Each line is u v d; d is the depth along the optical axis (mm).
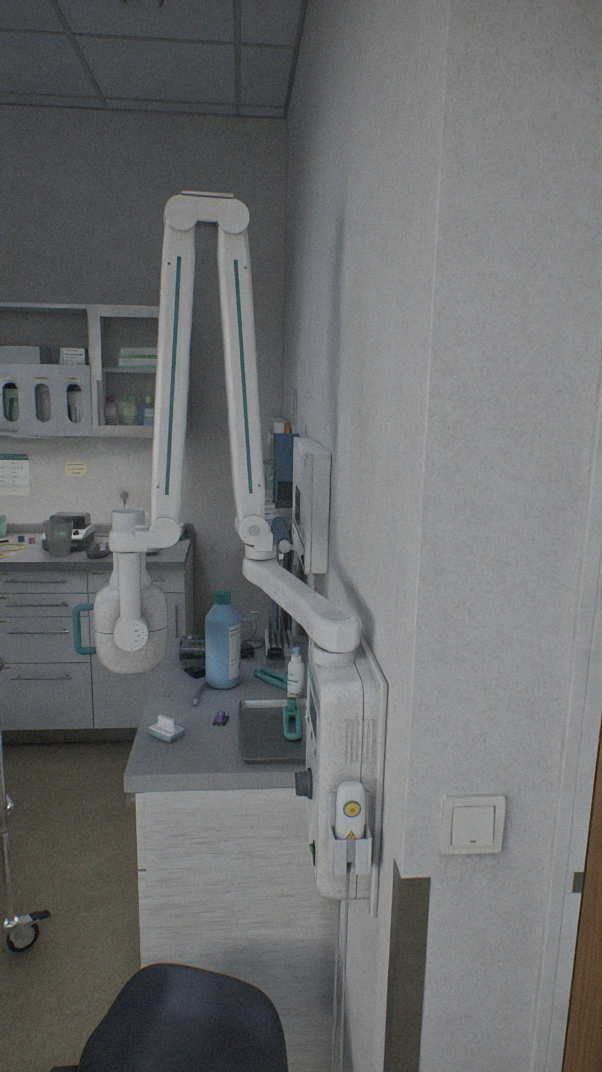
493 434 848
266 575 1404
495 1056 1037
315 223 2072
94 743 3378
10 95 3160
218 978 1364
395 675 1000
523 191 795
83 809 2862
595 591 887
